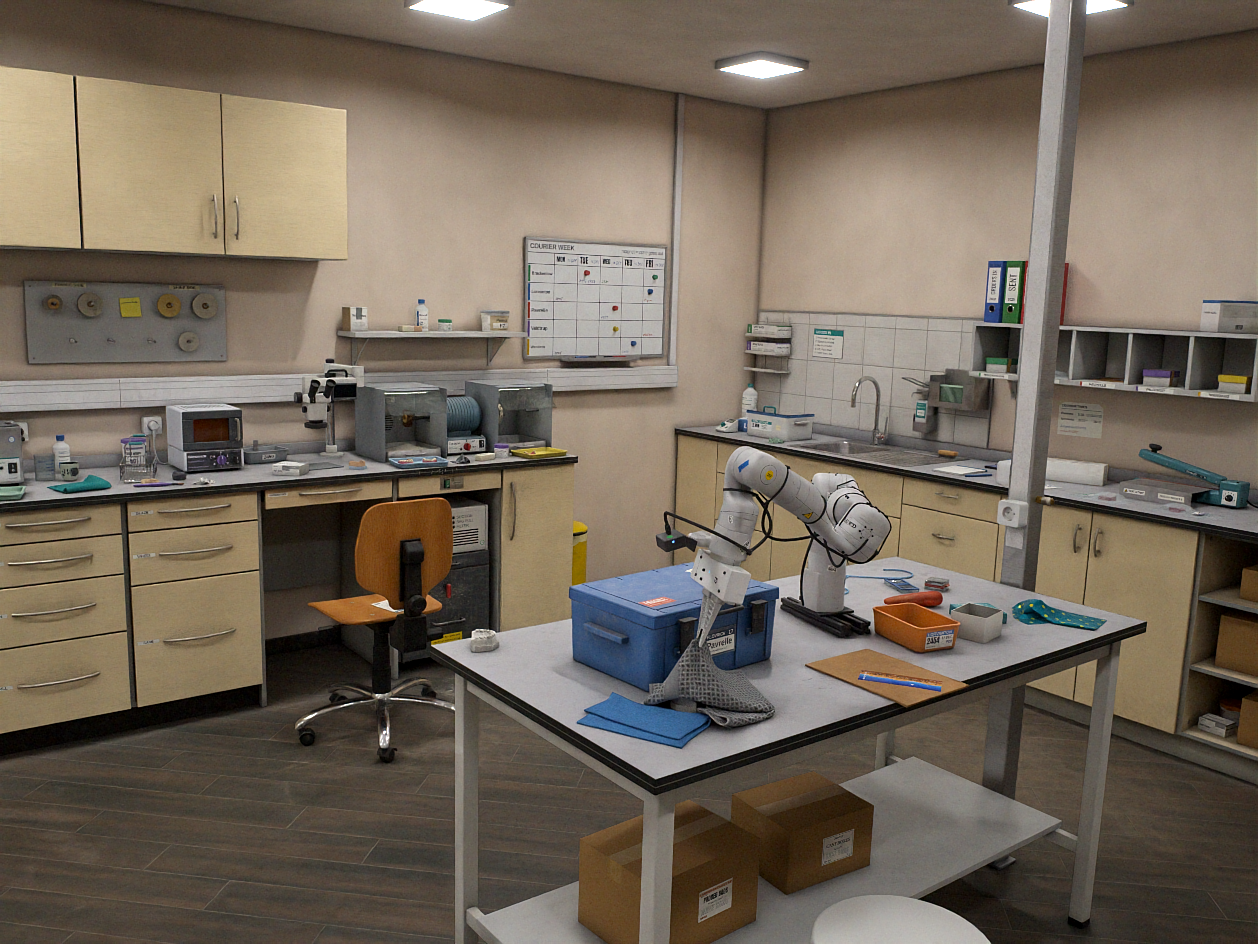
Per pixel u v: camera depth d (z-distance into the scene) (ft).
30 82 11.853
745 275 20.204
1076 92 9.169
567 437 18.280
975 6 12.604
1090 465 14.595
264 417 15.080
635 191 18.382
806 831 8.177
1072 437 15.548
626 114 18.034
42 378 13.308
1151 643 12.859
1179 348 14.193
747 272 20.224
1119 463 15.007
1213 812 11.471
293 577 15.584
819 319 19.262
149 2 13.404
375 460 15.012
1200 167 13.813
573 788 11.668
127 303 13.720
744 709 6.562
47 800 11.012
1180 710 12.700
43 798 11.052
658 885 6.009
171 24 13.597
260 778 11.676
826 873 8.372
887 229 17.924
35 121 11.940
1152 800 11.725
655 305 18.959
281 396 14.984
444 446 15.357
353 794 11.374
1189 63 13.816
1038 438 9.589
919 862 8.700
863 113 18.134
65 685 12.131
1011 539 9.831
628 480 19.224
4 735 11.997
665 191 18.771
